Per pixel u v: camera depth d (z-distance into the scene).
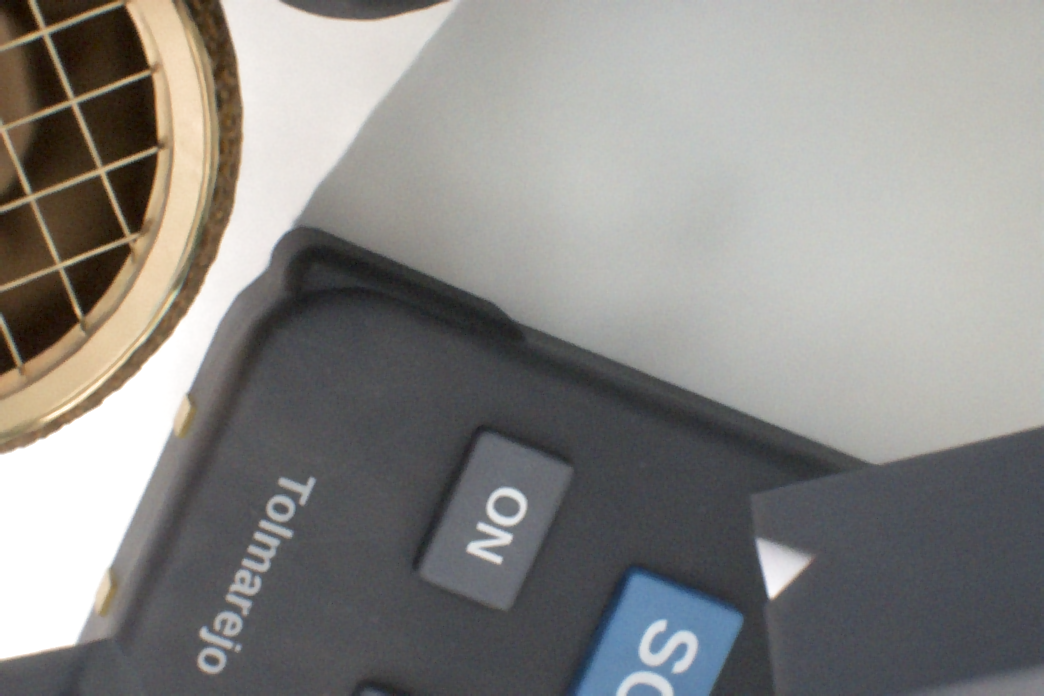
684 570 0.339
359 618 0.332
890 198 0.362
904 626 0.071
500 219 0.352
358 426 0.327
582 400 0.332
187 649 0.329
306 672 0.332
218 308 0.347
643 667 0.337
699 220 0.357
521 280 0.354
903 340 0.366
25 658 0.083
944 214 0.363
